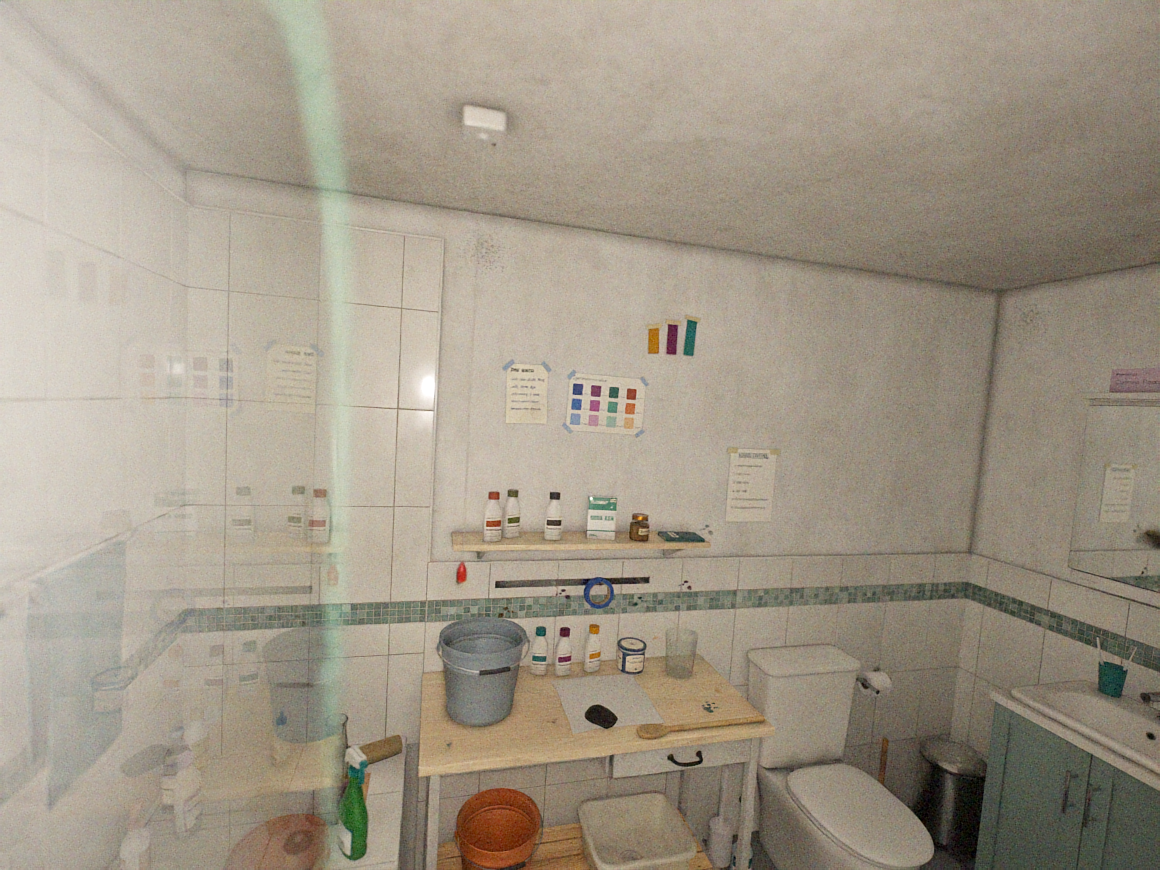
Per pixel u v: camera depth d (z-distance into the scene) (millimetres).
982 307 2401
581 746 1531
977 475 2476
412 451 1817
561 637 1911
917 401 2353
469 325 1840
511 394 1894
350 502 1780
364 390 1762
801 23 847
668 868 1763
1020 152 1199
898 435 2342
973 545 2495
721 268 2061
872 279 2240
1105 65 900
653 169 1399
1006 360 2385
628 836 1990
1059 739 1731
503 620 1797
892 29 848
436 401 1822
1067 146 1162
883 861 1655
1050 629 2165
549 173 1463
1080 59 890
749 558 2189
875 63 931
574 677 1913
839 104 1059
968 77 953
